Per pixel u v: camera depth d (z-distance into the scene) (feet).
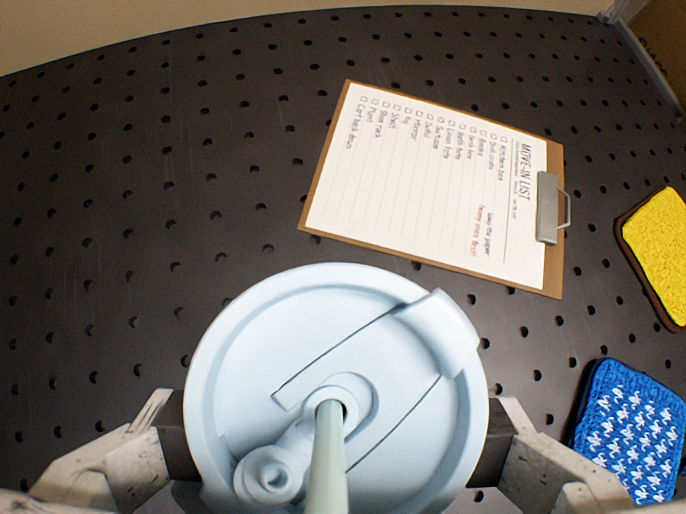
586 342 1.374
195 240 1.365
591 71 1.889
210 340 0.261
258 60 1.662
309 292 0.283
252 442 0.288
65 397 1.142
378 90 1.643
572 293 1.433
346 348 0.281
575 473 0.226
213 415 0.276
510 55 1.838
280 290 0.264
